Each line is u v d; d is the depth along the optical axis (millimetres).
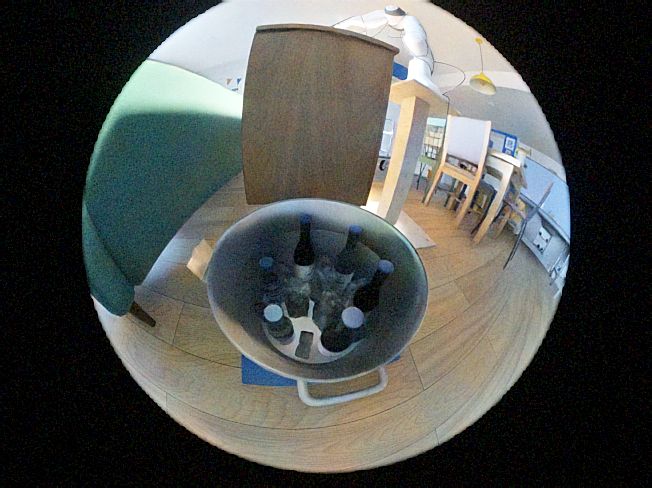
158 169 217
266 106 278
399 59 1288
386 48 186
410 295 212
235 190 999
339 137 360
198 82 228
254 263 324
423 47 212
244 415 96
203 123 376
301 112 306
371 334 263
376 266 360
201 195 484
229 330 111
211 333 248
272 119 303
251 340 154
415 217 971
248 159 353
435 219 1009
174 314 235
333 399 76
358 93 287
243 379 176
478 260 615
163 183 251
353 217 379
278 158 370
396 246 300
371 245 369
